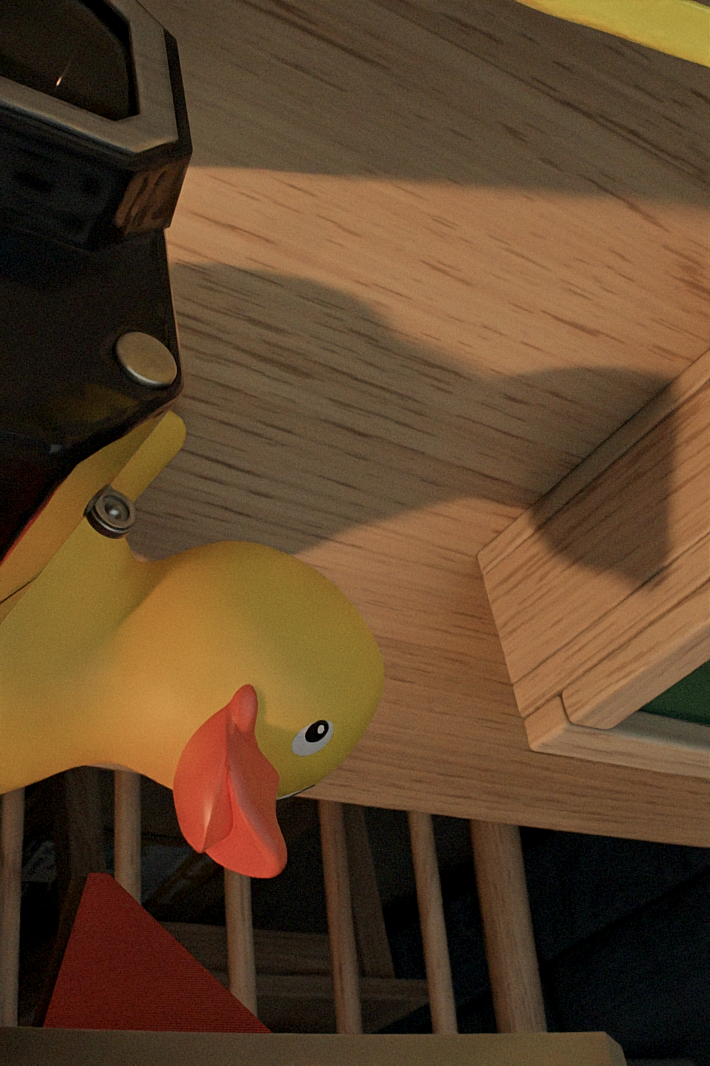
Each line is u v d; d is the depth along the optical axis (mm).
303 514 284
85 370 117
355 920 1735
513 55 200
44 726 199
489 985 2245
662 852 2015
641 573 265
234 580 207
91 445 113
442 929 788
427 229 226
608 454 280
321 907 2560
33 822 1736
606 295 247
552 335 253
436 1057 97
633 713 288
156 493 269
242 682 201
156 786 1713
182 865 1892
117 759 210
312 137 206
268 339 240
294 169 211
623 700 268
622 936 2032
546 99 208
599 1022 2040
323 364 248
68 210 123
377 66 197
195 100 197
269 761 205
